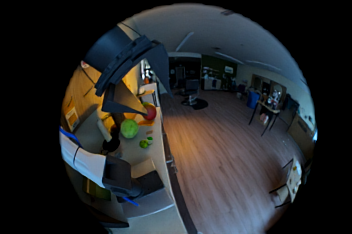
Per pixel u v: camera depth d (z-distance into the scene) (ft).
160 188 0.616
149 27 1.569
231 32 2.103
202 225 1.447
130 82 2.999
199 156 4.108
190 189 2.793
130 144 1.131
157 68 0.197
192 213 1.938
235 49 5.726
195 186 2.893
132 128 1.098
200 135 5.351
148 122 1.539
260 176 2.641
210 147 4.546
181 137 5.236
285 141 4.042
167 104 9.886
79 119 0.384
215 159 3.909
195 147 4.586
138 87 4.430
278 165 2.641
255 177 2.702
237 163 3.570
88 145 0.622
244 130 5.661
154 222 0.347
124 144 1.123
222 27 1.773
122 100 0.250
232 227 1.039
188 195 2.582
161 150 1.066
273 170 2.564
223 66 14.645
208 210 1.992
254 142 4.581
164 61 0.183
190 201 2.369
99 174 0.207
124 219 0.244
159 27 1.985
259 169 2.978
